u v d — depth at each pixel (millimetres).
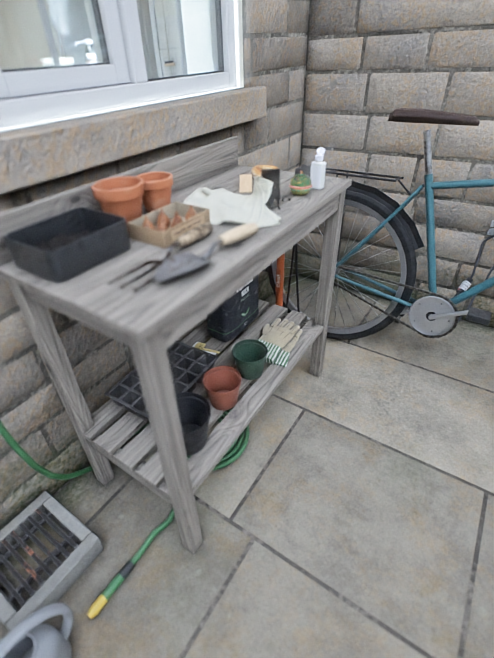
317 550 1106
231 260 794
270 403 1569
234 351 1291
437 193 1738
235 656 922
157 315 641
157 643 950
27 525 1166
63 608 893
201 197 1125
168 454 830
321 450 1377
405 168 1762
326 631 953
